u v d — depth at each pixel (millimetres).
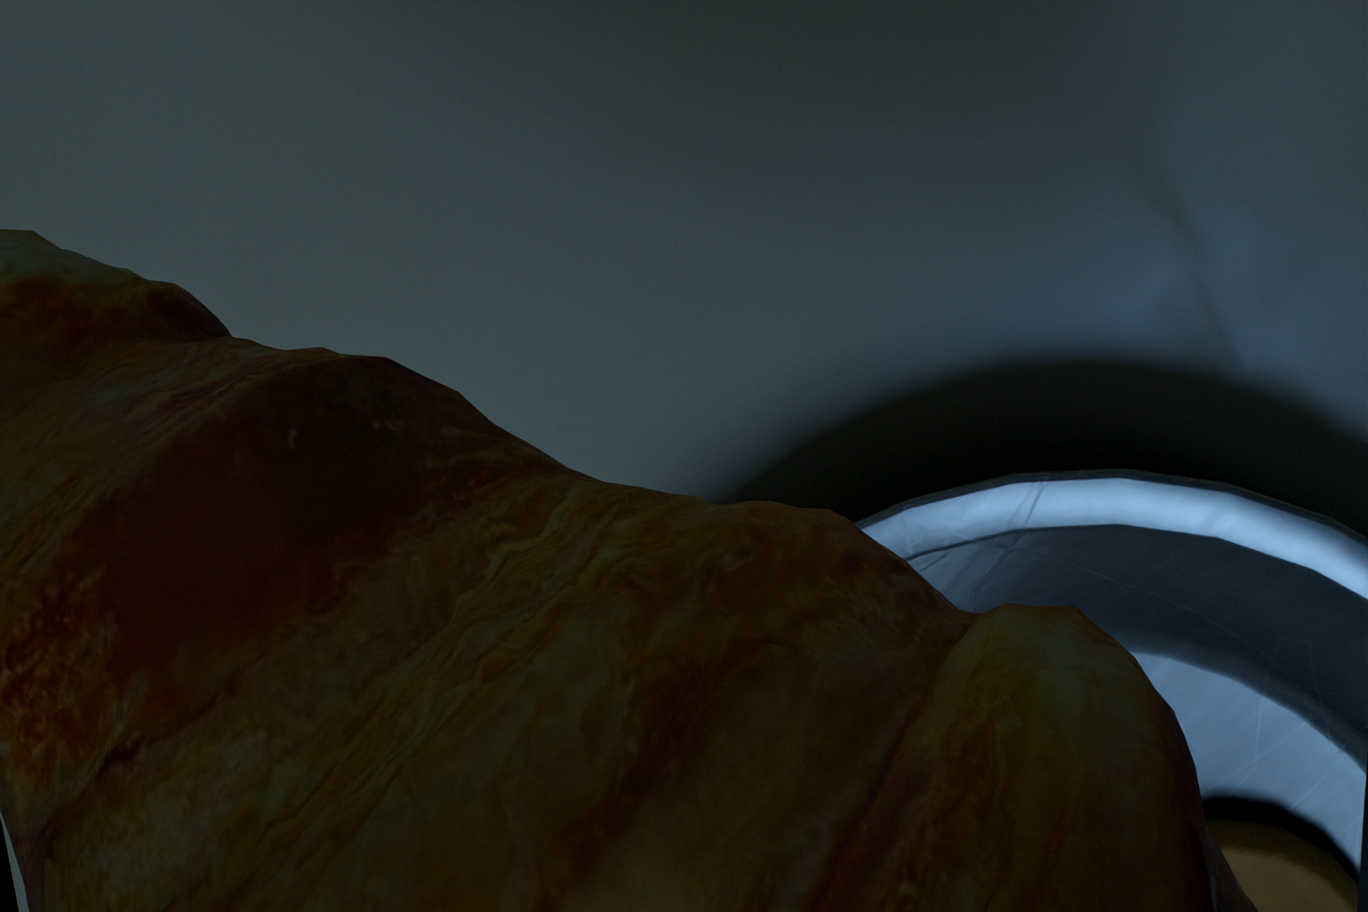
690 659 112
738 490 257
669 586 115
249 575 117
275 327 257
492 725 111
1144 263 244
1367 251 241
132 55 249
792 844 109
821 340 251
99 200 255
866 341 250
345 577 117
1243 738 256
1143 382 248
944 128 242
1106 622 252
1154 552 239
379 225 252
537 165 248
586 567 117
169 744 116
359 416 122
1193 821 110
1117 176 241
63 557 118
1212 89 237
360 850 110
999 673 114
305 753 114
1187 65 237
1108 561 242
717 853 108
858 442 254
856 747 112
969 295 247
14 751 123
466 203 250
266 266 255
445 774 110
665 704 110
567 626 113
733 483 257
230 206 253
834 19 239
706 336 252
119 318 128
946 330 249
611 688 111
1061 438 251
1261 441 249
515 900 108
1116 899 106
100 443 121
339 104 248
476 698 111
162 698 117
